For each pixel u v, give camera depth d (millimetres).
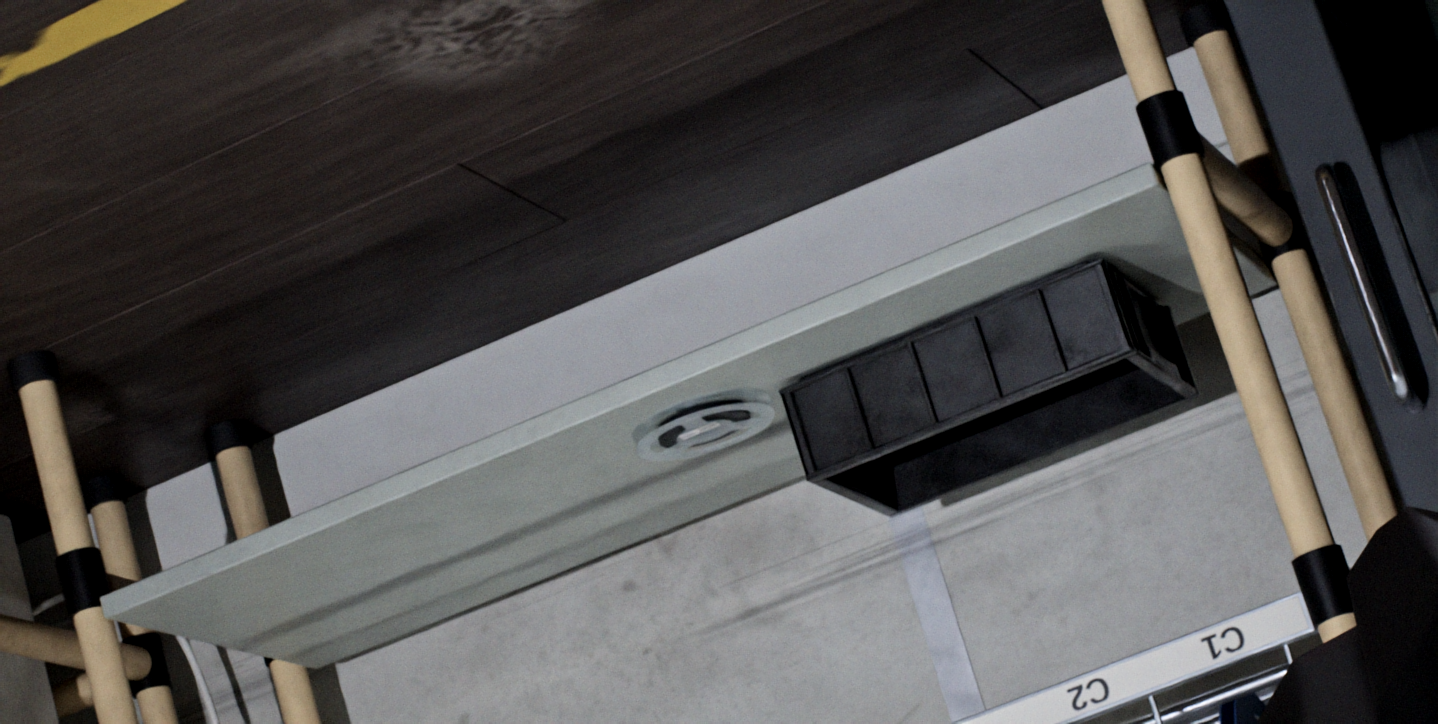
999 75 2774
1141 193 2440
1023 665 2798
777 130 2752
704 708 2890
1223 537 2757
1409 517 131
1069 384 2683
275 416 3028
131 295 2693
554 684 2942
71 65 2306
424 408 3019
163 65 2345
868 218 2902
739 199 2864
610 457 2653
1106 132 2841
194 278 2698
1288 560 2735
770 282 2924
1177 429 2787
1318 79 2184
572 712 2932
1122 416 2664
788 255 2922
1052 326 2531
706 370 2531
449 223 2740
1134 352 2505
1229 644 2403
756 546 2899
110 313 2714
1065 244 2494
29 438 2912
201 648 3070
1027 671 2796
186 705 3066
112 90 2358
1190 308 2713
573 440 2592
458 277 2850
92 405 2883
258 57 2375
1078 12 2699
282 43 2366
